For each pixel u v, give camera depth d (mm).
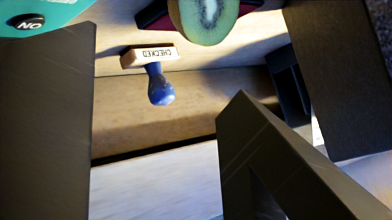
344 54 425
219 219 675
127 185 527
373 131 417
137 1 396
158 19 412
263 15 539
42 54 64
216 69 711
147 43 507
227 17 371
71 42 75
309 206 84
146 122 599
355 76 418
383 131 401
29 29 305
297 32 510
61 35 75
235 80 735
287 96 747
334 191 81
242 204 99
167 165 571
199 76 683
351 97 437
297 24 504
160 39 508
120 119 574
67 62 67
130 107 588
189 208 579
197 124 659
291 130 100
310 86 521
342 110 463
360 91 418
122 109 579
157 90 505
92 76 68
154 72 512
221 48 617
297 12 495
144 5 408
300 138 98
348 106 448
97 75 562
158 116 615
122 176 525
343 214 78
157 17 409
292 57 707
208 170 615
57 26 322
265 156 96
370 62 388
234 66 741
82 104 58
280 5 523
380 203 88
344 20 407
